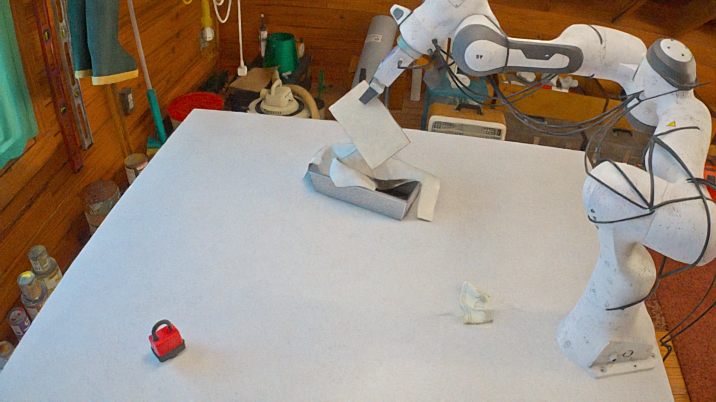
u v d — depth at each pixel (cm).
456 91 286.3
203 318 95.2
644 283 77.5
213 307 97.6
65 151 188.4
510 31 310.3
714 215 66.9
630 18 291.0
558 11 297.3
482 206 129.1
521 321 98.7
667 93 84.5
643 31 294.6
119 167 235.9
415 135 156.5
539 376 87.9
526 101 283.7
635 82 92.2
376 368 88.7
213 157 141.0
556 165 147.5
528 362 90.5
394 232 119.3
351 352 91.3
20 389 76.0
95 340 87.8
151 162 137.5
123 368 83.7
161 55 262.1
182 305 97.3
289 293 102.1
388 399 83.5
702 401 153.8
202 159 139.9
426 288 105.3
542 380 87.2
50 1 160.7
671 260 217.2
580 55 91.5
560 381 86.9
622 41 92.6
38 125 165.8
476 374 88.3
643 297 79.7
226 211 122.0
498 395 84.6
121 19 214.8
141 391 80.4
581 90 304.5
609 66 94.2
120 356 85.7
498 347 93.4
